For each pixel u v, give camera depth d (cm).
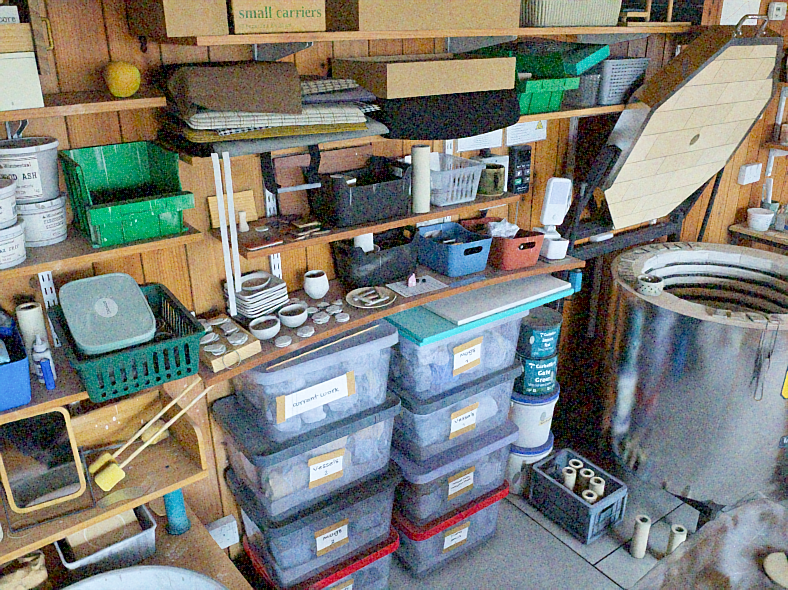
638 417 226.5
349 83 143.9
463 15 157.9
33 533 132.6
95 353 129.8
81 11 137.3
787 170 343.8
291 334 165.7
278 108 131.5
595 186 220.7
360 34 143.7
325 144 149.6
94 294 140.7
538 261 213.5
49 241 134.4
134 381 134.4
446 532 214.5
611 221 241.6
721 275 260.8
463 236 209.2
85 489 145.4
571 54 198.7
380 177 185.0
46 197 131.5
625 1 210.0
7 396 128.2
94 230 132.4
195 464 153.8
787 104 322.3
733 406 204.9
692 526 236.8
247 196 170.8
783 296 243.9
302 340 162.5
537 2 173.9
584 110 195.8
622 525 238.0
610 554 225.3
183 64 141.0
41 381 138.9
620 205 234.5
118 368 131.1
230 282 136.1
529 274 204.0
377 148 191.4
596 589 211.9
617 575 216.5
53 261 125.7
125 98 126.6
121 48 144.2
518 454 245.6
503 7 164.1
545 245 215.2
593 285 270.7
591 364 292.0
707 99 213.6
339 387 171.0
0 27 109.1
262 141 133.5
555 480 235.8
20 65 112.4
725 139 243.3
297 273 189.2
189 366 140.3
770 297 251.6
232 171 168.2
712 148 242.6
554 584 214.2
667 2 222.1
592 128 242.8
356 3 141.9
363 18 143.1
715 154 247.9
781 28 297.7
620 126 208.5
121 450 150.4
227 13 129.1
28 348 140.6
